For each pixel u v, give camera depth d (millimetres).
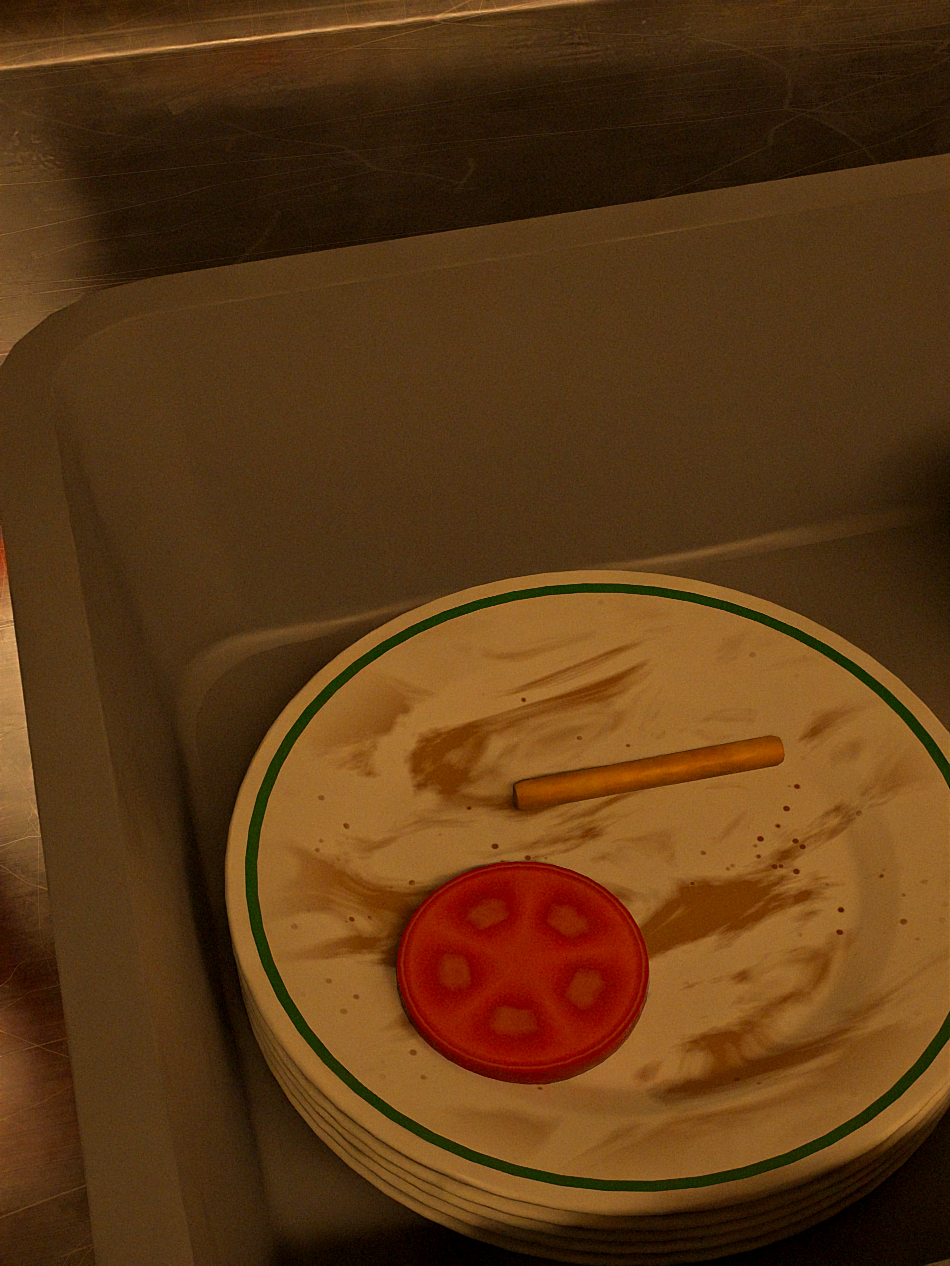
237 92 617
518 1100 498
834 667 597
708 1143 487
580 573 624
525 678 605
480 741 591
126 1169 386
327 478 639
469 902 540
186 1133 412
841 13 647
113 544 601
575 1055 505
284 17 607
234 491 632
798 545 705
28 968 583
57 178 625
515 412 642
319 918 537
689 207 621
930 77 674
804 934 542
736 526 700
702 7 633
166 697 640
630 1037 519
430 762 585
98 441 589
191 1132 420
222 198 645
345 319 602
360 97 629
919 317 660
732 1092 501
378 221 666
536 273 610
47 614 494
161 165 630
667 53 643
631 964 526
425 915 537
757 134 675
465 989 520
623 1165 481
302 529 650
